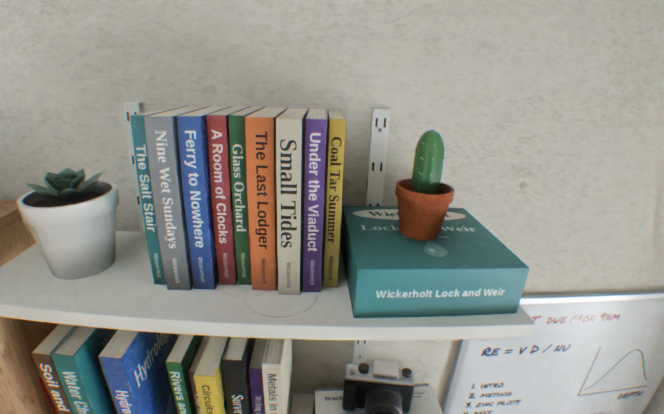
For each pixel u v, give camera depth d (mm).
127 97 492
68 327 466
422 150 406
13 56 459
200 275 407
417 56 488
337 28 472
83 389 424
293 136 350
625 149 543
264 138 358
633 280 639
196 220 383
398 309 379
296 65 487
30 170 522
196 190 371
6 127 496
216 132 363
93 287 399
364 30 474
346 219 481
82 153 518
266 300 402
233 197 390
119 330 470
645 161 552
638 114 523
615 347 688
